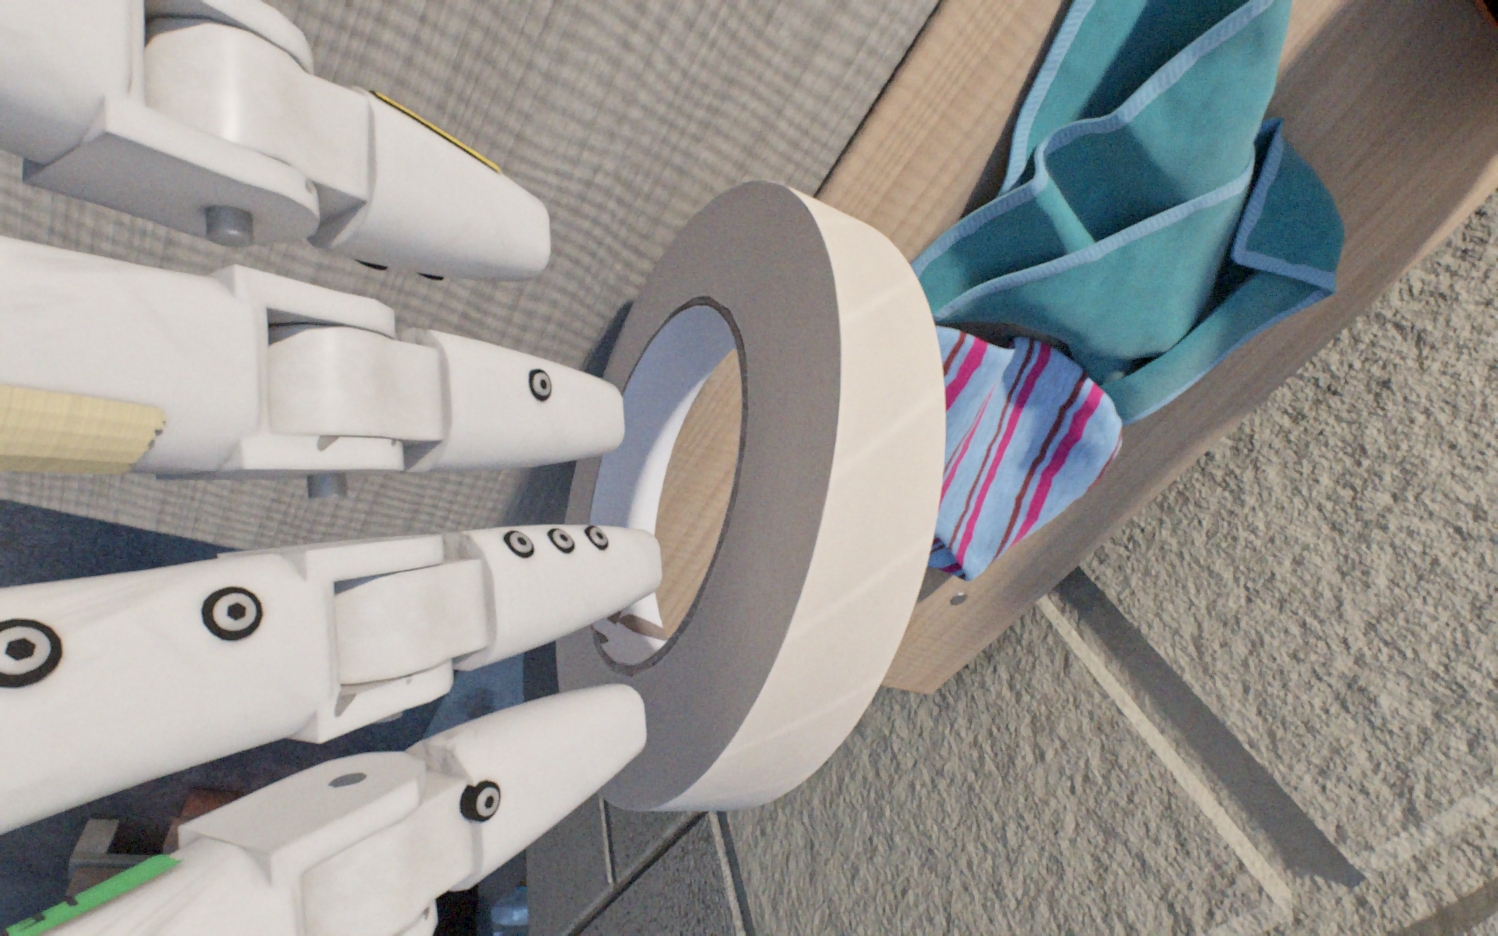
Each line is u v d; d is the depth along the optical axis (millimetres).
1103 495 280
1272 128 183
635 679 122
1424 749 217
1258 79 153
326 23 128
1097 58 162
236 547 202
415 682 54
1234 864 250
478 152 149
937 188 178
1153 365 208
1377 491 247
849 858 405
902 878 370
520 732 66
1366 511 248
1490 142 206
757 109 156
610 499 174
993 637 334
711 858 513
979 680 367
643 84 147
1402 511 239
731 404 208
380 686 51
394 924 50
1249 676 264
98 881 1393
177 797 1474
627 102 149
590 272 172
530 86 143
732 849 505
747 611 92
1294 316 237
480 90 141
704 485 227
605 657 138
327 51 131
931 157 172
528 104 145
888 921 369
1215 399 256
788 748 93
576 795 70
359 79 135
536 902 754
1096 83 166
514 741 64
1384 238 223
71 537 1007
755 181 121
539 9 134
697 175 162
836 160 171
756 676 86
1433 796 211
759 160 163
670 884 548
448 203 59
